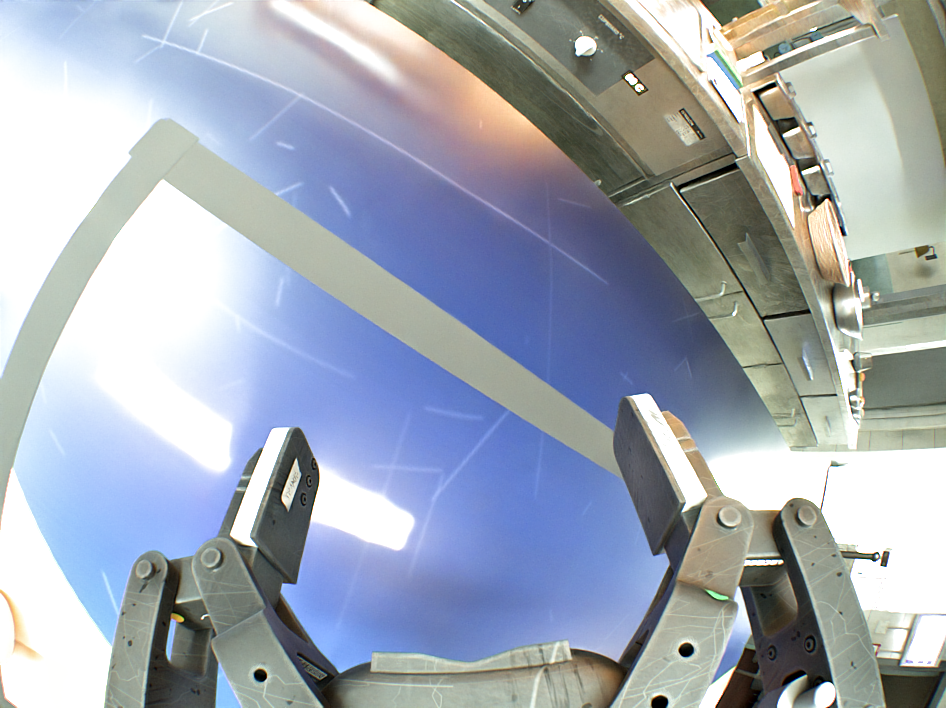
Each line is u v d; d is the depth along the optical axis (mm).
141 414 197
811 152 845
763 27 670
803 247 769
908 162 868
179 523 201
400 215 305
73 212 171
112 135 184
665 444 82
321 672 57
